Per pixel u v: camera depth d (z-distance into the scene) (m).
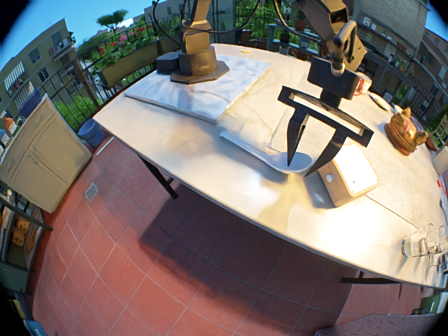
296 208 0.230
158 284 0.717
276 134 0.314
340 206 0.220
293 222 0.218
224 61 0.518
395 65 1.240
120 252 0.804
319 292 0.661
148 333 0.505
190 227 0.930
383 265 0.152
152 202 1.018
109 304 0.570
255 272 0.775
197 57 0.380
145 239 0.872
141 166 1.186
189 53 0.378
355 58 0.126
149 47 1.351
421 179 0.236
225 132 0.298
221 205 0.251
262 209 0.232
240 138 0.310
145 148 0.302
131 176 1.134
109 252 0.791
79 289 0.562
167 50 1.610
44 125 0.613
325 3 0.094
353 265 0.172
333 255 0.184
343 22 0.110
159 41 1.436
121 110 0.392
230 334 0.553
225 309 0.651
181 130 0.327
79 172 1.156
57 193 0.895
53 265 0.589
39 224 0.615
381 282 0.356
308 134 0.316
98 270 0.699
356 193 0.186
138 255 0.808
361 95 0.463
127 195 1.042
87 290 0.582
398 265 0.140
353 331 0.322
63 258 0.667
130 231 0.893
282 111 0.361
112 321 0.493
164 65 0.464
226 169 0.271
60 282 0.524
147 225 0.925
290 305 0.640
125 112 0.383
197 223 0.945
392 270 0.139
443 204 0.164
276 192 0.246
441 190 0.196
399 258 0.147
